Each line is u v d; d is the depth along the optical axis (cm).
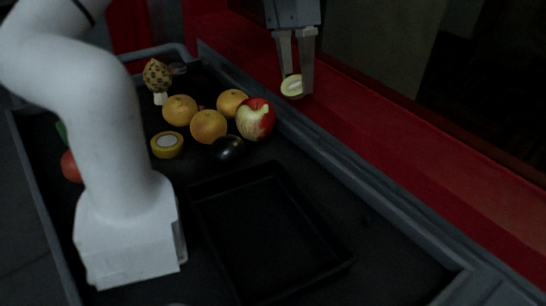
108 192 41.8
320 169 66.0
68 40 36.3
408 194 63.8
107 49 213.2
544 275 47.5
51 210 56.0
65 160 56.7
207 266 49.9
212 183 57.7
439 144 63.7
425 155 61.2
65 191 59.1
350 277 49.6
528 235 49.0
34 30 37.7
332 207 59.1
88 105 34.2
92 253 41.8
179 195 59.6
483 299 58.6
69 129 36.6
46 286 135.9
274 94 86.8
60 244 48.9
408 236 55.3
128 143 39.4
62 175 61.9
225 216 56.2
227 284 46.4
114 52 196.6
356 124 67.1
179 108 69.6
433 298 45.1
